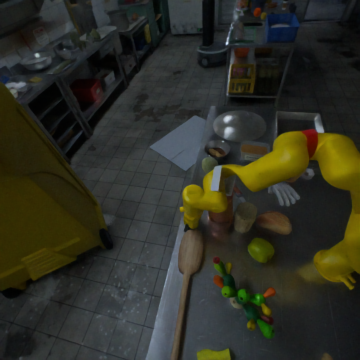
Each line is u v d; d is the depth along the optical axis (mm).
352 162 429
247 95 2765
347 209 943
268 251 776
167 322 736
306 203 982
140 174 2312
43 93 2334
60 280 1665
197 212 723
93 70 3468
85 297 1569
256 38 2347
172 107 3110
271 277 796
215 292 782
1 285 1404
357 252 513
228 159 1207
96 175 2365
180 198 2059
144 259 1710
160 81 3675
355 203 516
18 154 906
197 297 777
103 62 3438
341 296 737
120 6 4016
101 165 2461
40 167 1076
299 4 4620
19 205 1047
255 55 3524
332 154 474
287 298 748
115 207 2063
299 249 852
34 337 1438
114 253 1766
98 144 2716
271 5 3005
